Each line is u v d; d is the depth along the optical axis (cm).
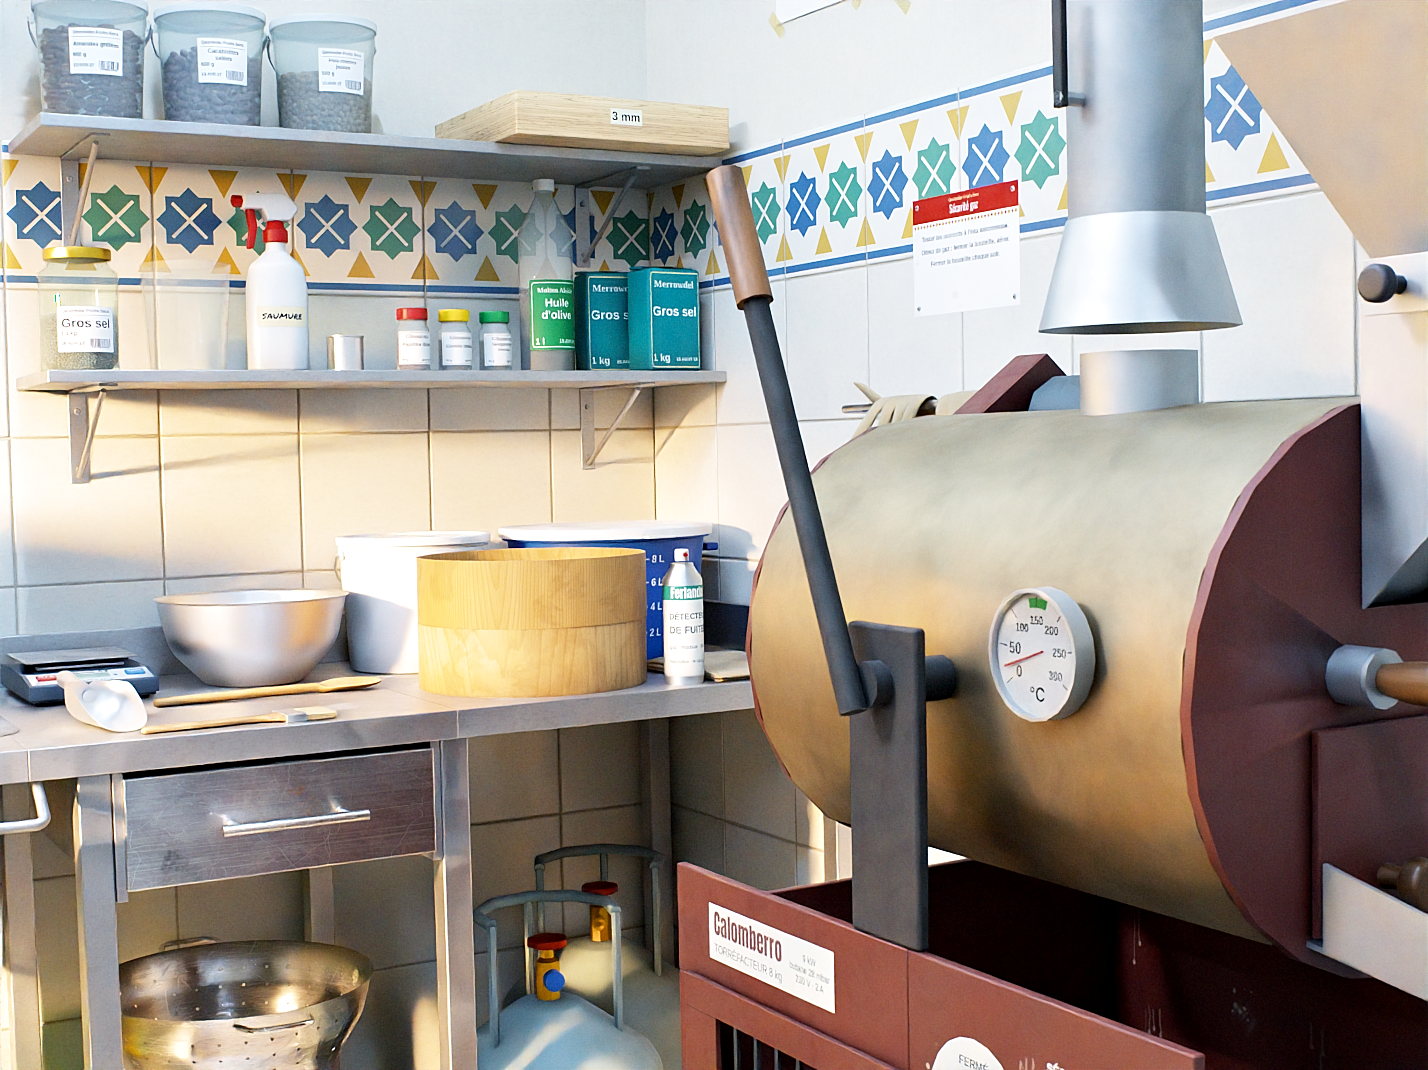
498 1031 236.0
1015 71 215.9
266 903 267.2
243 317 263.2
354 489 272.3
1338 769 126.0
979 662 139.5
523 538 261.3
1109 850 132.7
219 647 237.2
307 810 208.9
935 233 230.5
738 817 279.0
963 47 224.9
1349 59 118.0
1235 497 123.2
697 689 233.8
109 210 253.2
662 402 294.4
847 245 247.5
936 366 231.6
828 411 253.2
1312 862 125.9
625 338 279.6
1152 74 145.8
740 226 149.2
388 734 213.2
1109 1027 119.2
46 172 248.8
